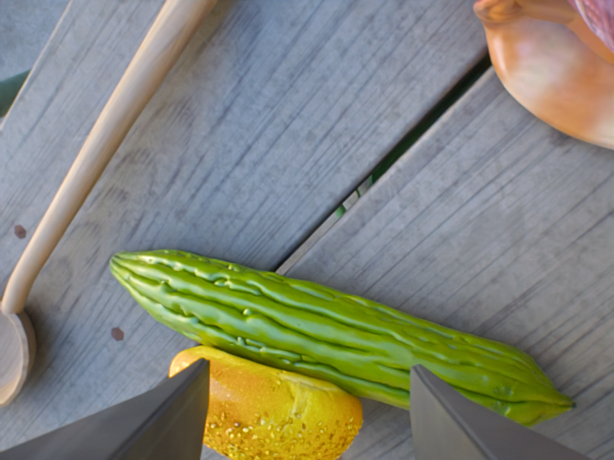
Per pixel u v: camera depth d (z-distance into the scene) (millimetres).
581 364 224
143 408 113
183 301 237
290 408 202
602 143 192
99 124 242
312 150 236
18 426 343
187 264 245
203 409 145
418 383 140
